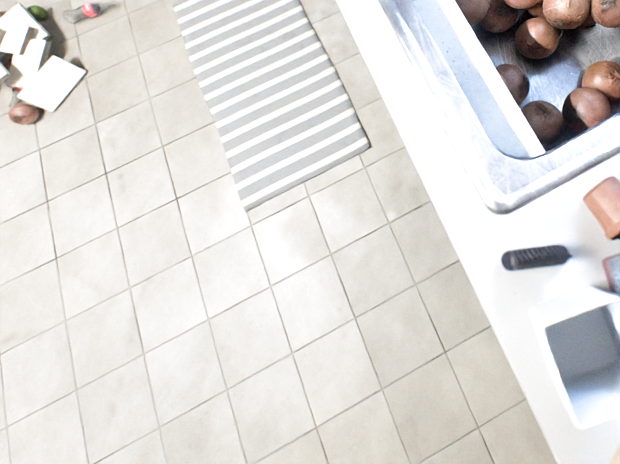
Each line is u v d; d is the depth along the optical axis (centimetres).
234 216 136.9
